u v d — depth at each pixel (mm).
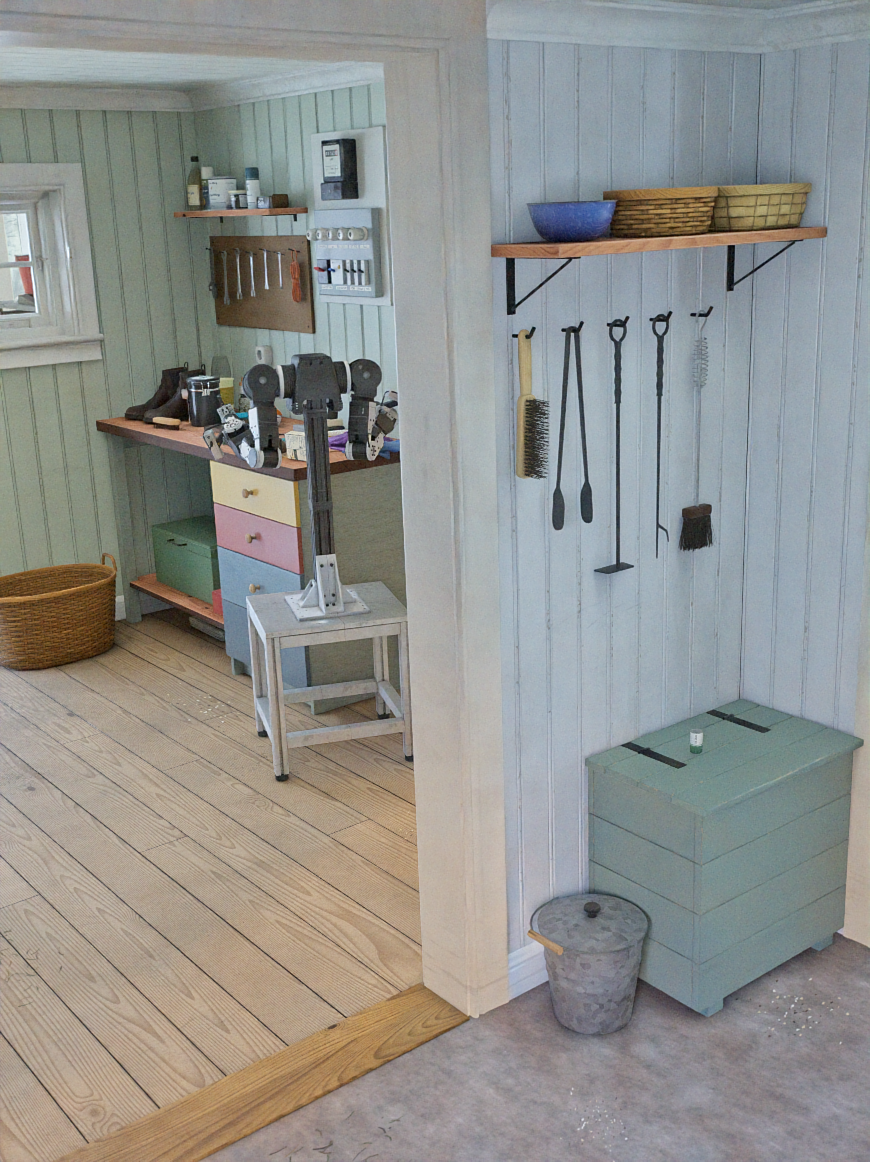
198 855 3501
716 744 2857
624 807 2754
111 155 5166
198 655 5083
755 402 2931
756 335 2892
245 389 3796
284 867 3421
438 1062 2623
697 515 2848
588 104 2475
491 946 2748
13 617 4900
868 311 2662
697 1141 2382
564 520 2654
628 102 2537
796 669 2989
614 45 2477
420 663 2640
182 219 5403
